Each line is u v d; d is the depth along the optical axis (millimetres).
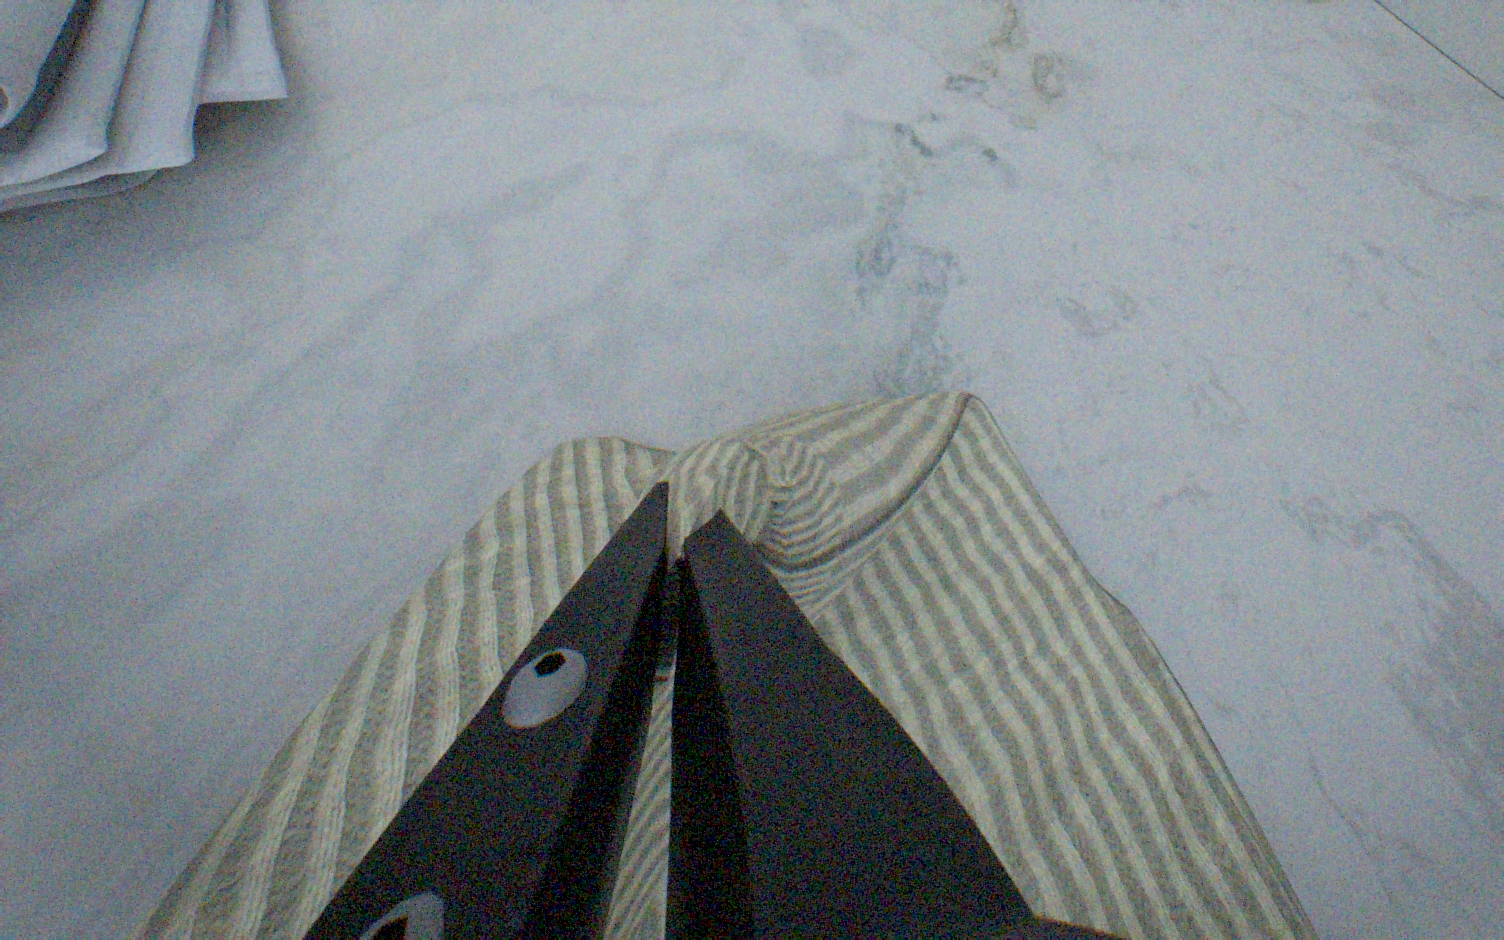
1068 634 180
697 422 213
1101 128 311
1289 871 172
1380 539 211
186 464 198
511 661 165
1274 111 329
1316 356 246
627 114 291
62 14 220
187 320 222
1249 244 276
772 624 75
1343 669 192
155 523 191
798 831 58
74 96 210
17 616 184
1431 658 197
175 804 167
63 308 224
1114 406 228
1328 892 172
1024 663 176
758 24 337
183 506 193
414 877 59
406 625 164
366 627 178
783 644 73
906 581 184
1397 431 232
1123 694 175
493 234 249
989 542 192
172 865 163
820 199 271
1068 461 215
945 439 166
